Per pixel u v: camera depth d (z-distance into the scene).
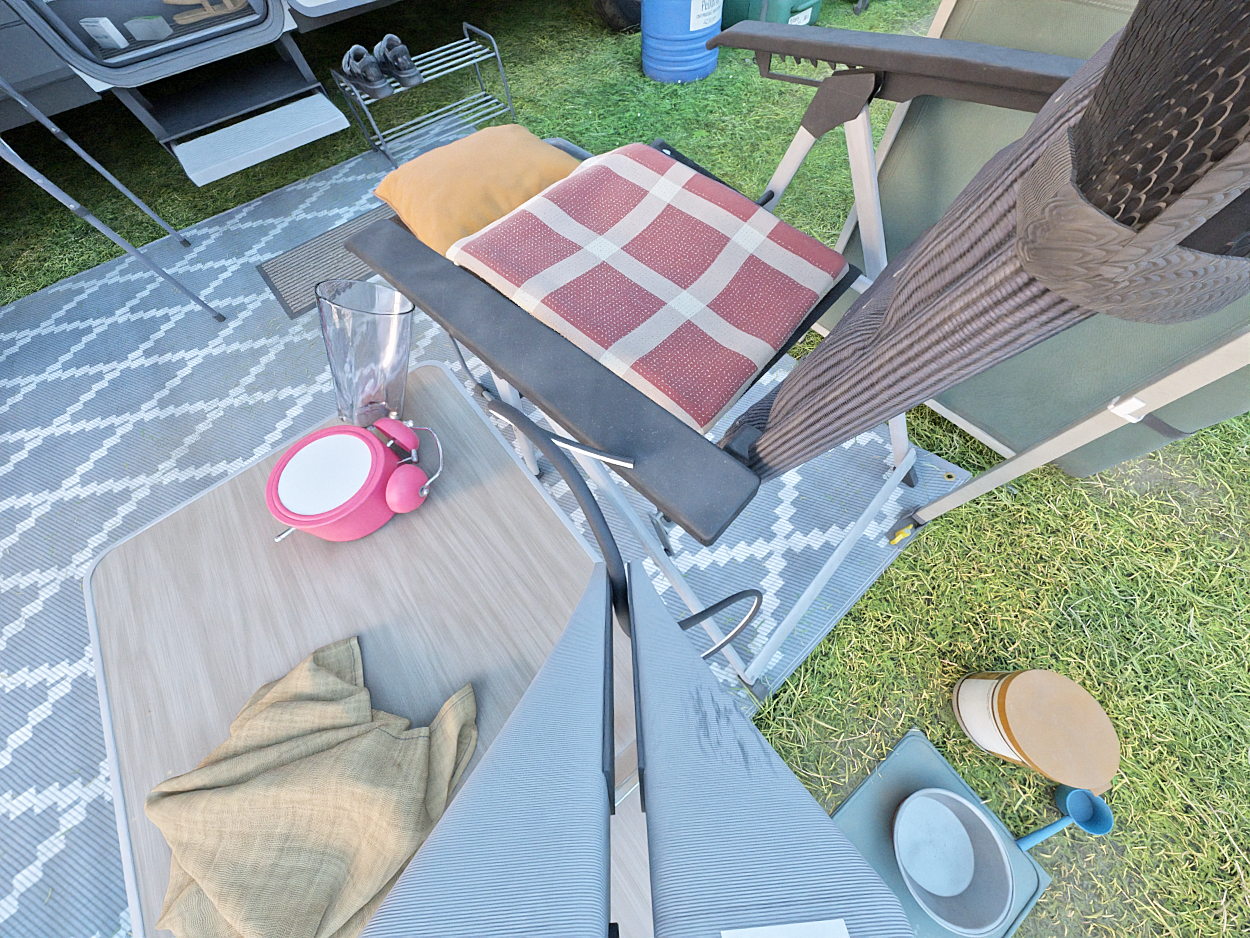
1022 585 0.810
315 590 0.383
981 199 0.114
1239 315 0.510
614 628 0.353
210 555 0.405
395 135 1.698
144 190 1.700
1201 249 0.067
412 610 0.369
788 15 1.892
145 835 0.305
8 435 1.130
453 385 0.488
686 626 0.202
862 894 0.059
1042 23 0.492
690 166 0.685
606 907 0.065
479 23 2.349
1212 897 0.600
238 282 1.386
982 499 0.885
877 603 0.810
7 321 1.360
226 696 0.345
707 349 0.527
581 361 0.264
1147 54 0.072
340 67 2.179
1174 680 0.716
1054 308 0.089
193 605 0.383
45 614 0.891
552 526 0.399
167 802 0.279
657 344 0.520
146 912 0.285
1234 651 0.739
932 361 0.116
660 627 0.105
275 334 1.259
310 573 0.391
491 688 0.337
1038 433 0.782
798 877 0.061
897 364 0.126
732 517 0.208
